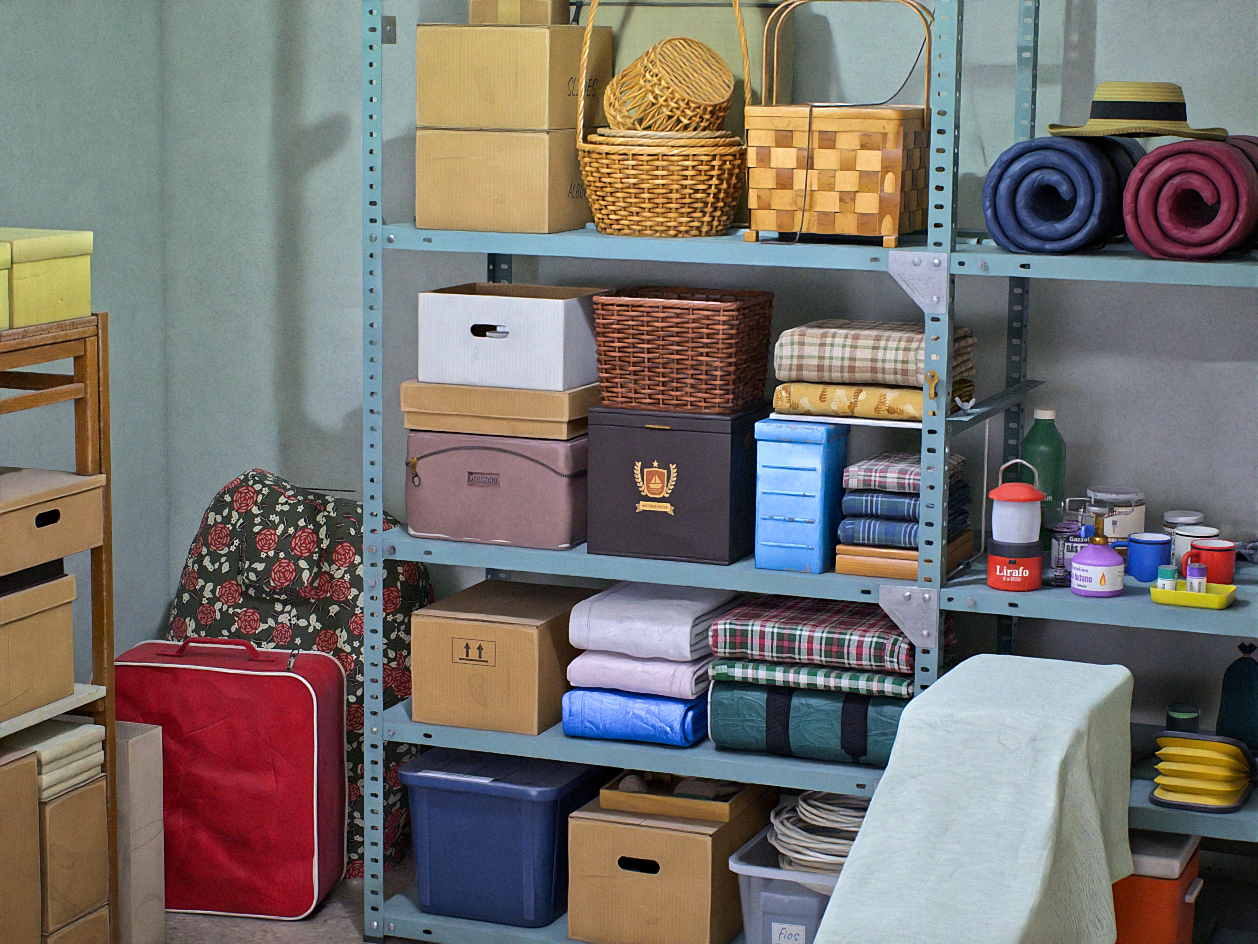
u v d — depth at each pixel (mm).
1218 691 5416
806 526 4923
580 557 5062
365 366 5167
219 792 5428
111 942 5095
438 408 5159
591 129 5176
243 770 5420
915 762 4234
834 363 4894
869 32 5486
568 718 5138
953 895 4051
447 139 5065
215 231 6101
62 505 4827
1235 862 5382
